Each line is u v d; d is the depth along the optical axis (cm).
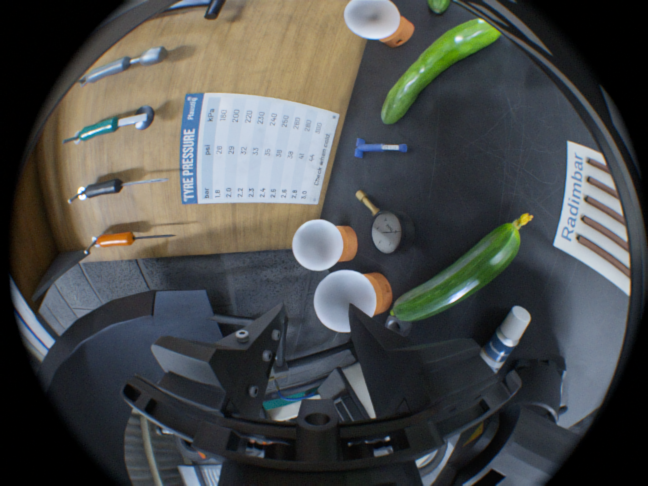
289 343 73.6
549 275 6.6
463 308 13.9
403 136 18.5
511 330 7.8
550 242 6.6
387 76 18.0
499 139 9.0
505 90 6.5
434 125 14.5
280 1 9.1
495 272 9.6
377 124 21.9
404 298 16.7
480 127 10.3
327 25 15.1
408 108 16.2
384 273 23.7
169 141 17.8
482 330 11.8
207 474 72.5
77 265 14.0
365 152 25.1
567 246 5.1
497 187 10.4
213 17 6.6
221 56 13.4
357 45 19.3
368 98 22.4
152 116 12.2
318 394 72.9
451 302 12.6
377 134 22.3
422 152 16.7
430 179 16.5
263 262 42.6
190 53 10.4
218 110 19.0
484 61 6.5
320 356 61.3
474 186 12.3
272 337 8.9
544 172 6.2
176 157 19.9
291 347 77.0
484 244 10.2
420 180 17.6
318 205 38.0
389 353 6.2
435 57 9.2
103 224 16.1
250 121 22.5
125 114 10.2
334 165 33.2
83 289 16.6
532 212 7.8
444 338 15.4
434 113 14.1
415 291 15.7
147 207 21.0
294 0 9.6
